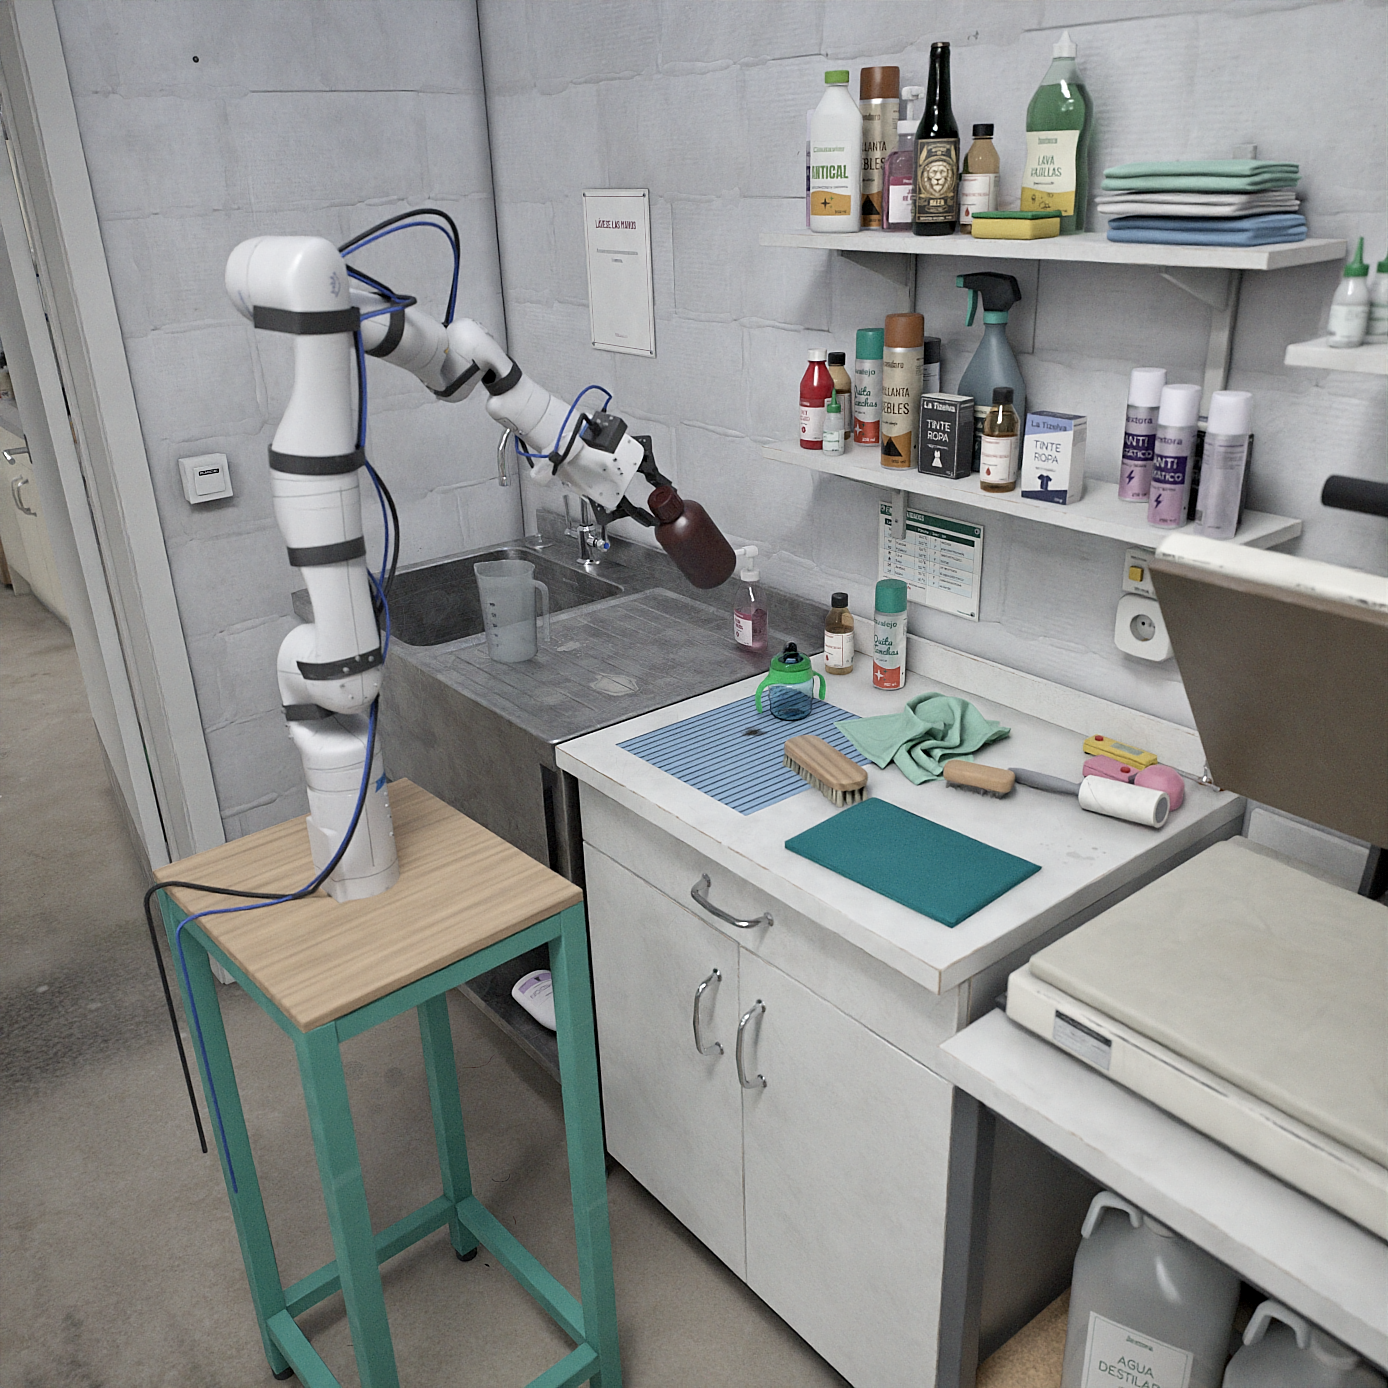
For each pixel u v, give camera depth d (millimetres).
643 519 1757
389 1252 2026
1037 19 1647
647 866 1863
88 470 2532
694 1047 1900
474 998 2517
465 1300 2079
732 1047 1814
